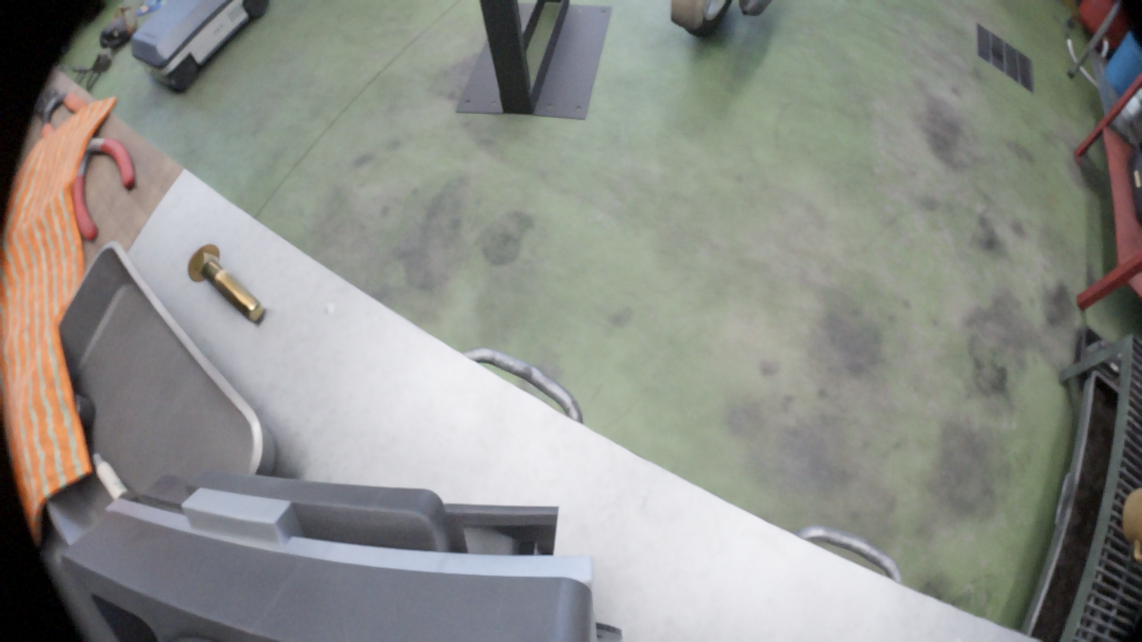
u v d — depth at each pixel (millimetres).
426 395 212
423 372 215
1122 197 1036
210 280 218
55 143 280
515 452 204
